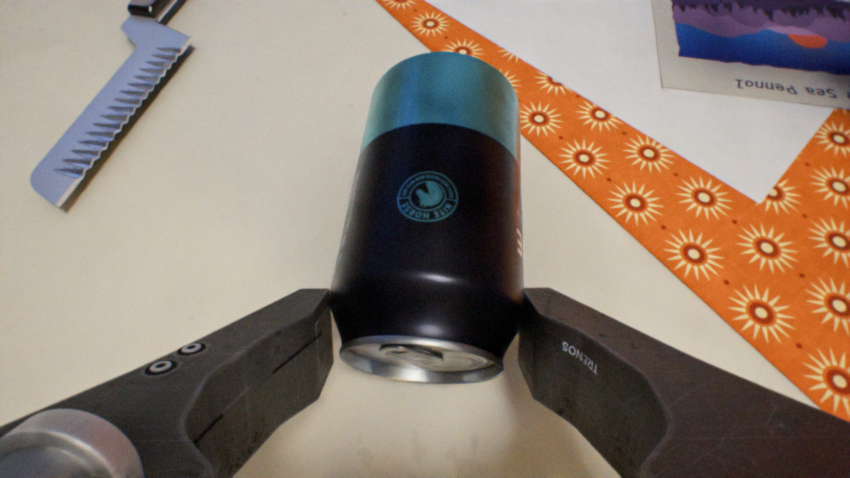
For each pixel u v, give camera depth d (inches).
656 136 7.67
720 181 7.20
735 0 9.54
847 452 2.32
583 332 3.83
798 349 5.82
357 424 5.44
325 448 5.31
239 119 8.04
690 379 3.05
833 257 6.49
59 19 9.57
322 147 7.69
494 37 9.05
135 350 5.93
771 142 7.58
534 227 6.84
